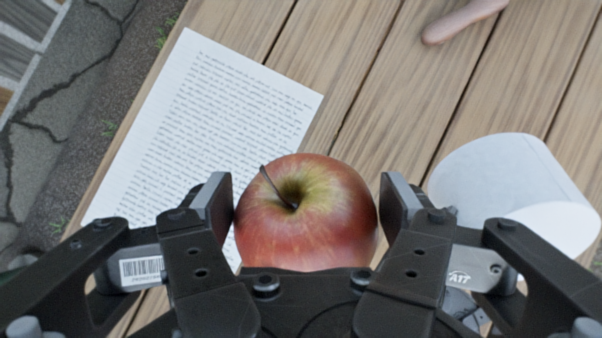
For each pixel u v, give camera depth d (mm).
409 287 71
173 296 69
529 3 527
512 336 94
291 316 72
